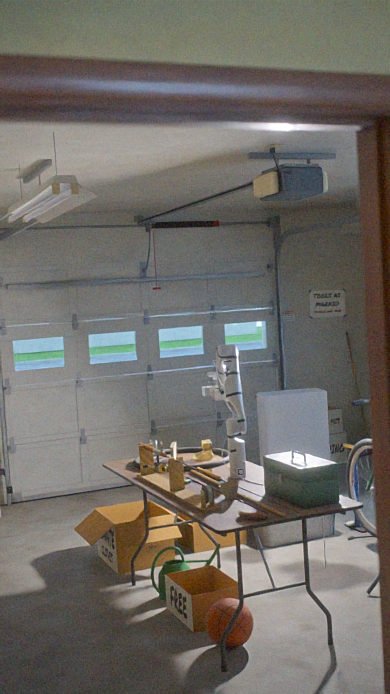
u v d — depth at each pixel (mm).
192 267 8020
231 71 1250
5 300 7340
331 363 8706
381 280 1440
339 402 8760
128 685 3775
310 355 8605
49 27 1155
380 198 1432
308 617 4429
